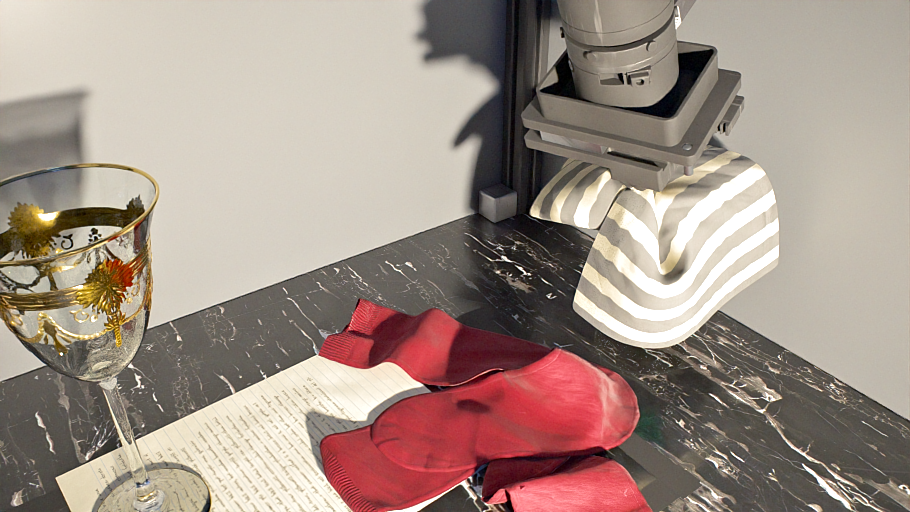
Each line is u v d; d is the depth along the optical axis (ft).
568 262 2.245
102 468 1.550
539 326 1.975
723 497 1.483
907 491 1.485
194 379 1.797
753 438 1.621
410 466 1.540
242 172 1.935
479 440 1.574
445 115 2.253
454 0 2.092
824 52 1.555
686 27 1.824
